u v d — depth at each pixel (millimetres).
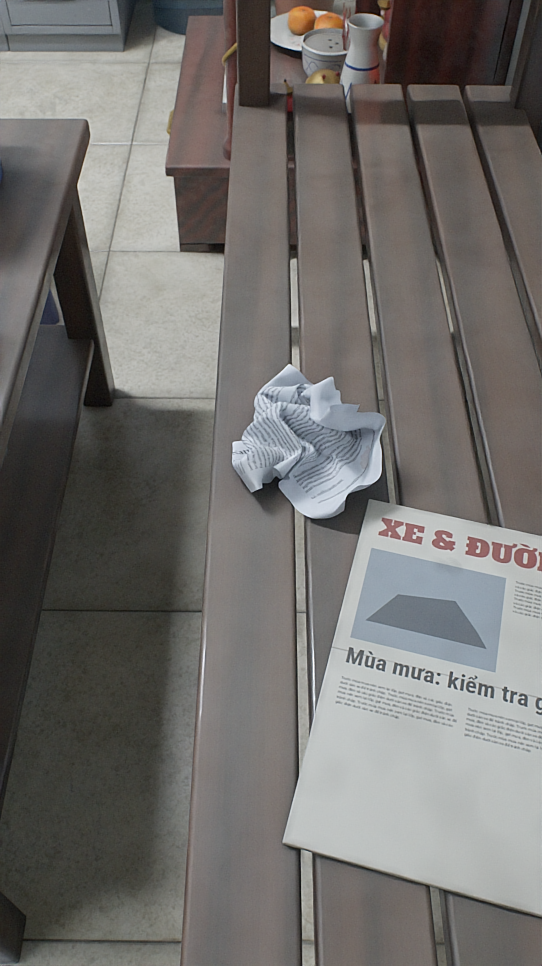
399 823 543
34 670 1069
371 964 496
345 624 634
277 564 674
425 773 563
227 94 1400
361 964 496
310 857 929
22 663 914
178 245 1638
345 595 650
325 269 915
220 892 520
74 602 1133
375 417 704
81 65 2117
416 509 703
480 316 867
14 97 2011
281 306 875
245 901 517
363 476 724
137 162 1828
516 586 656
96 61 2131
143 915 891
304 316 865
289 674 614
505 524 700
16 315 819
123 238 1652
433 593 652
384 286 897
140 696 1048
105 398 1344
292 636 634
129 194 1749
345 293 889
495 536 686
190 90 1643
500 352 833
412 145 1081
